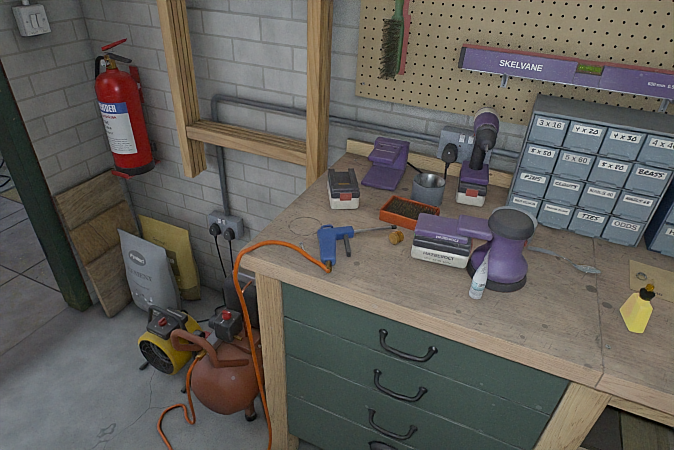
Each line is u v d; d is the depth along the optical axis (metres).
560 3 0.972
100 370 1.728
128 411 1.586
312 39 1.161
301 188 1.589
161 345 1.571
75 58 1.627
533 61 1.028
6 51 1.405
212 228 1.803
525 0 0.996
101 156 1.847
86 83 1.695
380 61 1.208
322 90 1.249
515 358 0.778
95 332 1.889
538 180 1.034
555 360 0.743
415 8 1.102
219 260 2.009
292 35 1.304
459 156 1.231
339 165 1.324
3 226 2.521
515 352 0.771
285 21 1.291
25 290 2.088
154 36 1.519
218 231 1.819
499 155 1.227
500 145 1.212
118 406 1.601
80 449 1.462
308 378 1.142
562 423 0.849
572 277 0.918
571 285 0.896
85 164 1.786
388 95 1.248
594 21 0.962
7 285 2.111
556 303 0.849
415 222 1.027
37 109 1.547
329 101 1.329
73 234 1.750
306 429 1.283
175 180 1.856
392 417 1.075
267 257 0.935
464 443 1.010
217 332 1.415
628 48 0.961
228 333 1.392
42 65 1.522
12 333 1.865
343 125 1.386
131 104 1.581
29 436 1.490
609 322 0.811
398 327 0.907
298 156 1.372
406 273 0.909
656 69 0.958
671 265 0.967
